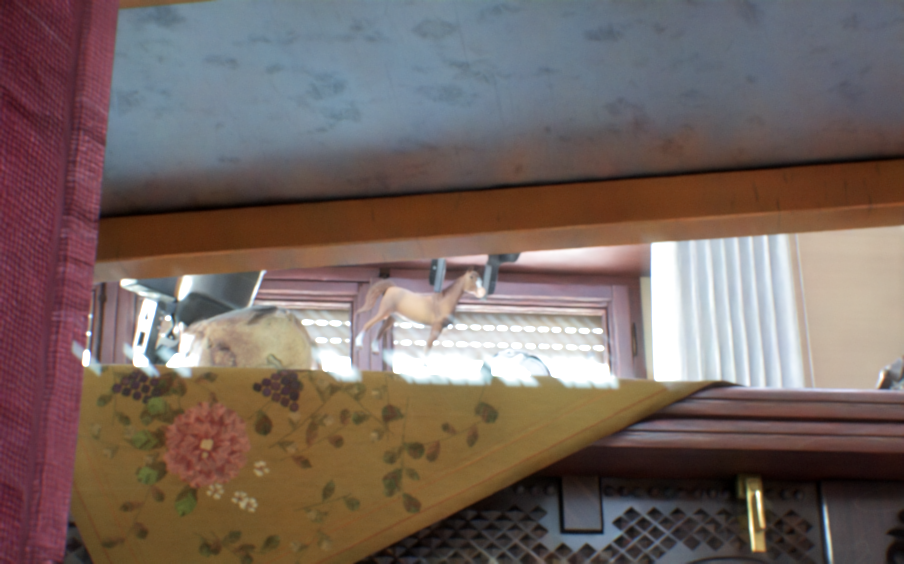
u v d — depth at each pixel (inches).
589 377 52.95
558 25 31.86
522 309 184.42
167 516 49.26
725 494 55.46
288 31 31.87
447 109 34.86
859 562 54.82
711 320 169.92
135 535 48.90
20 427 6.40
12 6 6.73
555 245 38.43
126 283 64.59
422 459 51.05
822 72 33.74
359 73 33.40
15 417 6.37
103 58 7.74
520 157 36.98
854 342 176.40
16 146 6.62
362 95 34.24
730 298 173.05
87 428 50.06
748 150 36.88
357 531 49.84
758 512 53.71
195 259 38.76
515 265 183.57
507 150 36.65
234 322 55.30
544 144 36.42
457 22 31.69
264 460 50.38
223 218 38.83
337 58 32.84
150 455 49.97
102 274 39.47
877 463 54.49
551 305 184.69
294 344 55.21
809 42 32.63
